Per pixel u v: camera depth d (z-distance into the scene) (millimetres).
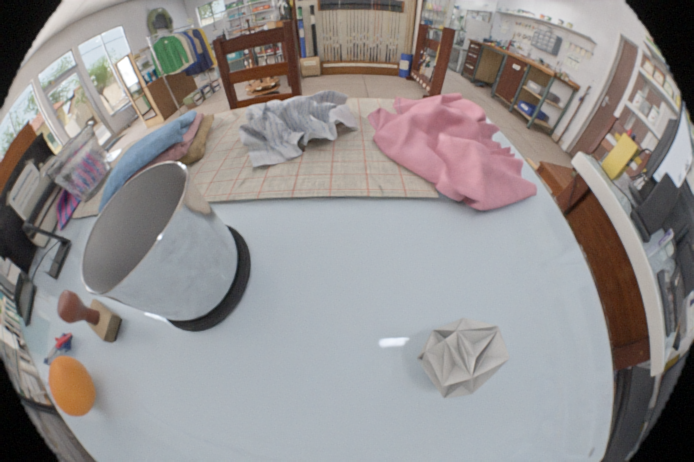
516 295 126
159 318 119
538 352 98
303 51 2412
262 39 503
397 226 165
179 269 77
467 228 162
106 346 96
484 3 2133
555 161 1563
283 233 163
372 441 82
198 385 96
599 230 291
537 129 2028
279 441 81
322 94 231
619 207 190
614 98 716
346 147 217
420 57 2267
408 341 116
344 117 216
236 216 175
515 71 1849
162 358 102
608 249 259
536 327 109
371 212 173
